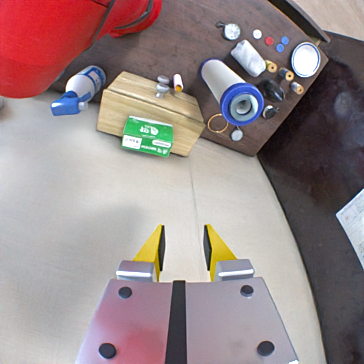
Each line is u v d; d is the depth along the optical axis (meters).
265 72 0.436
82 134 0.390
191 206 0.385
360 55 0.295
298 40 0.354
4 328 0.108
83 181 0.312
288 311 0.285
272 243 0.411
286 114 0.534
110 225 0.280
